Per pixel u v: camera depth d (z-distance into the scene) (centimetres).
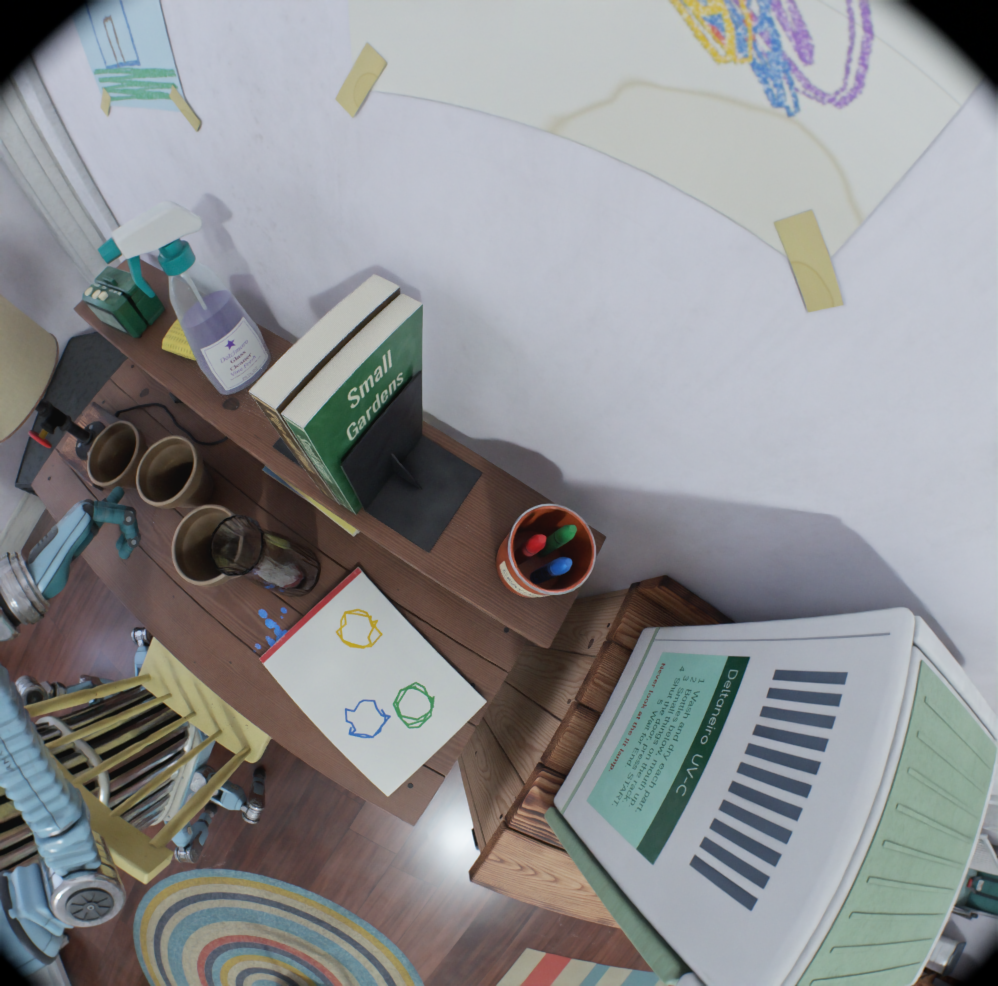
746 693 27.7
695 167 12.3
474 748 81.8
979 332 9.0
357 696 51.2
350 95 15.0
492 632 58.0
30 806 15.3
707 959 13.6
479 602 40.1
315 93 15.4
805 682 22.6
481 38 10.4
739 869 17.1
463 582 40.4
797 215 11.4
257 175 23.6
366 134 17.5
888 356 13.4
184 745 75.3
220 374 37.3
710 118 10.0
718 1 5.7
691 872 20.1
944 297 9.3
